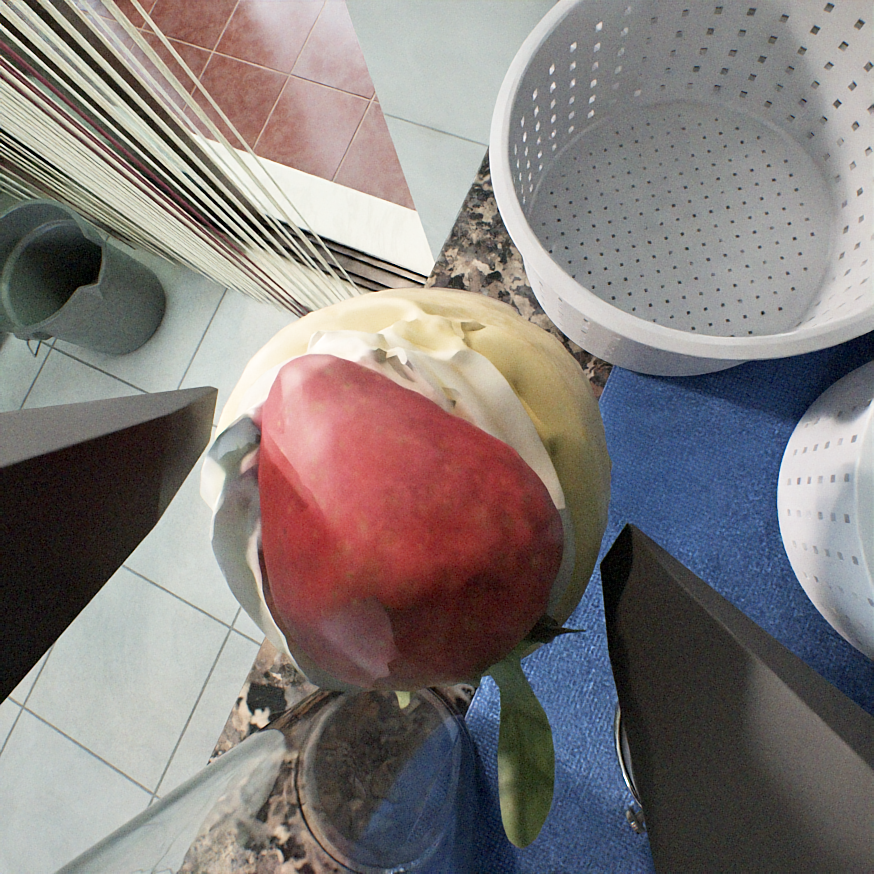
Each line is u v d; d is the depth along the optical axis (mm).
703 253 177
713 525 169
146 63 1381
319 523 55
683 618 66
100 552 58
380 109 1253
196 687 1114
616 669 75
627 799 162
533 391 75
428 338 72
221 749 185
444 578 52
